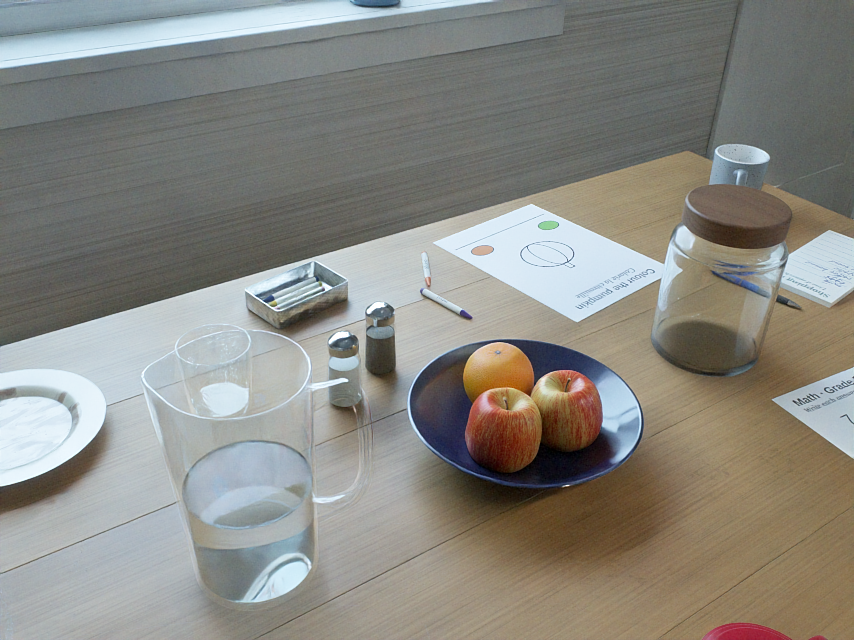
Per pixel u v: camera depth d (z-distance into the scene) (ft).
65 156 4.660
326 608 2.340
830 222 4.464
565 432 2.749
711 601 2.395
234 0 5.256
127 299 5.280
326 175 5.692
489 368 2.872
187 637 2.251
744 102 7.980
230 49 4.790
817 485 2.799
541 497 2.719
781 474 2.838
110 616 2.300
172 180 5.082
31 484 2.708
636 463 2.865
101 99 4.583
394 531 2.582
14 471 2.678
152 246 5.209
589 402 2.746
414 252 4.069
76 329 3.447
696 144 7.860
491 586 2.418
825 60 8.461
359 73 5.471
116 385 3.147
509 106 6.333
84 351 3.321
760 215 3.019
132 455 2.833
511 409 2.742
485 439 2.664
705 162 5.111
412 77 5.718
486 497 2.713
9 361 3.254
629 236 4.268
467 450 2.823
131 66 4.528
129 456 2.829
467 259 4.018
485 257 4.039
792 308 3.729
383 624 2.301
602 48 6.601
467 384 2.933
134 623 2.283
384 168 5.940
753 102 8.061
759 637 1.886
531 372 2.926
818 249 4.147
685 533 2.606
